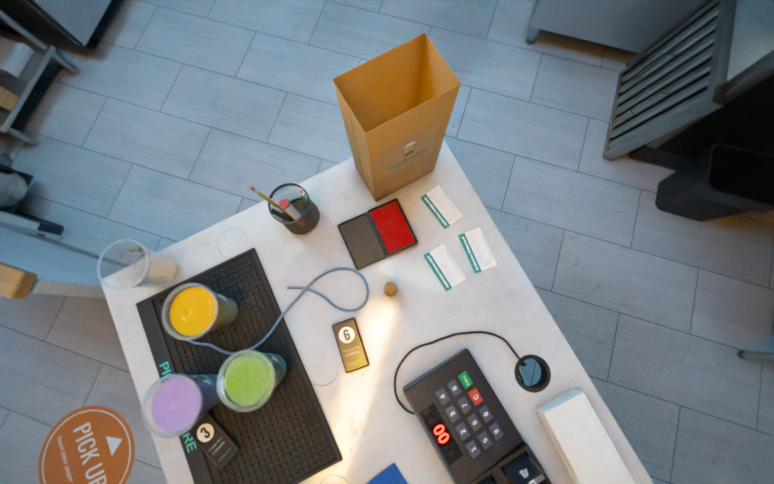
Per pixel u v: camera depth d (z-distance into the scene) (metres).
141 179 1.727
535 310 0.708
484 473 0.613
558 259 1.588
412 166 0.682
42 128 1.803
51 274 0.760
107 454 1.461
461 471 0.606
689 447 1.410
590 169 1.676
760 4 1.174
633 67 1.695
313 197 0.772
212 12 1.931
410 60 0.544
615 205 1.635
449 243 0.742
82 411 1.500
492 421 0.638
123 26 1.927
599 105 1.747
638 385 1.465
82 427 1.486
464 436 0.620
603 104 1.748
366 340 0.704
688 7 1.406
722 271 1.557
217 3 1.943
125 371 1.533
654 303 1.535
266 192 1.695
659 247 1.587
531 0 1.893
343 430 0.669
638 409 1.445
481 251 0.736
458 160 1.704
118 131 1.787
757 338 1.492
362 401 0.679
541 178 1.673
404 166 0.658
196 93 1.823
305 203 0.657
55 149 1.775
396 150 0.573
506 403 0.672
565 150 1.700
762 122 1.277
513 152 1.705
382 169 0.617
